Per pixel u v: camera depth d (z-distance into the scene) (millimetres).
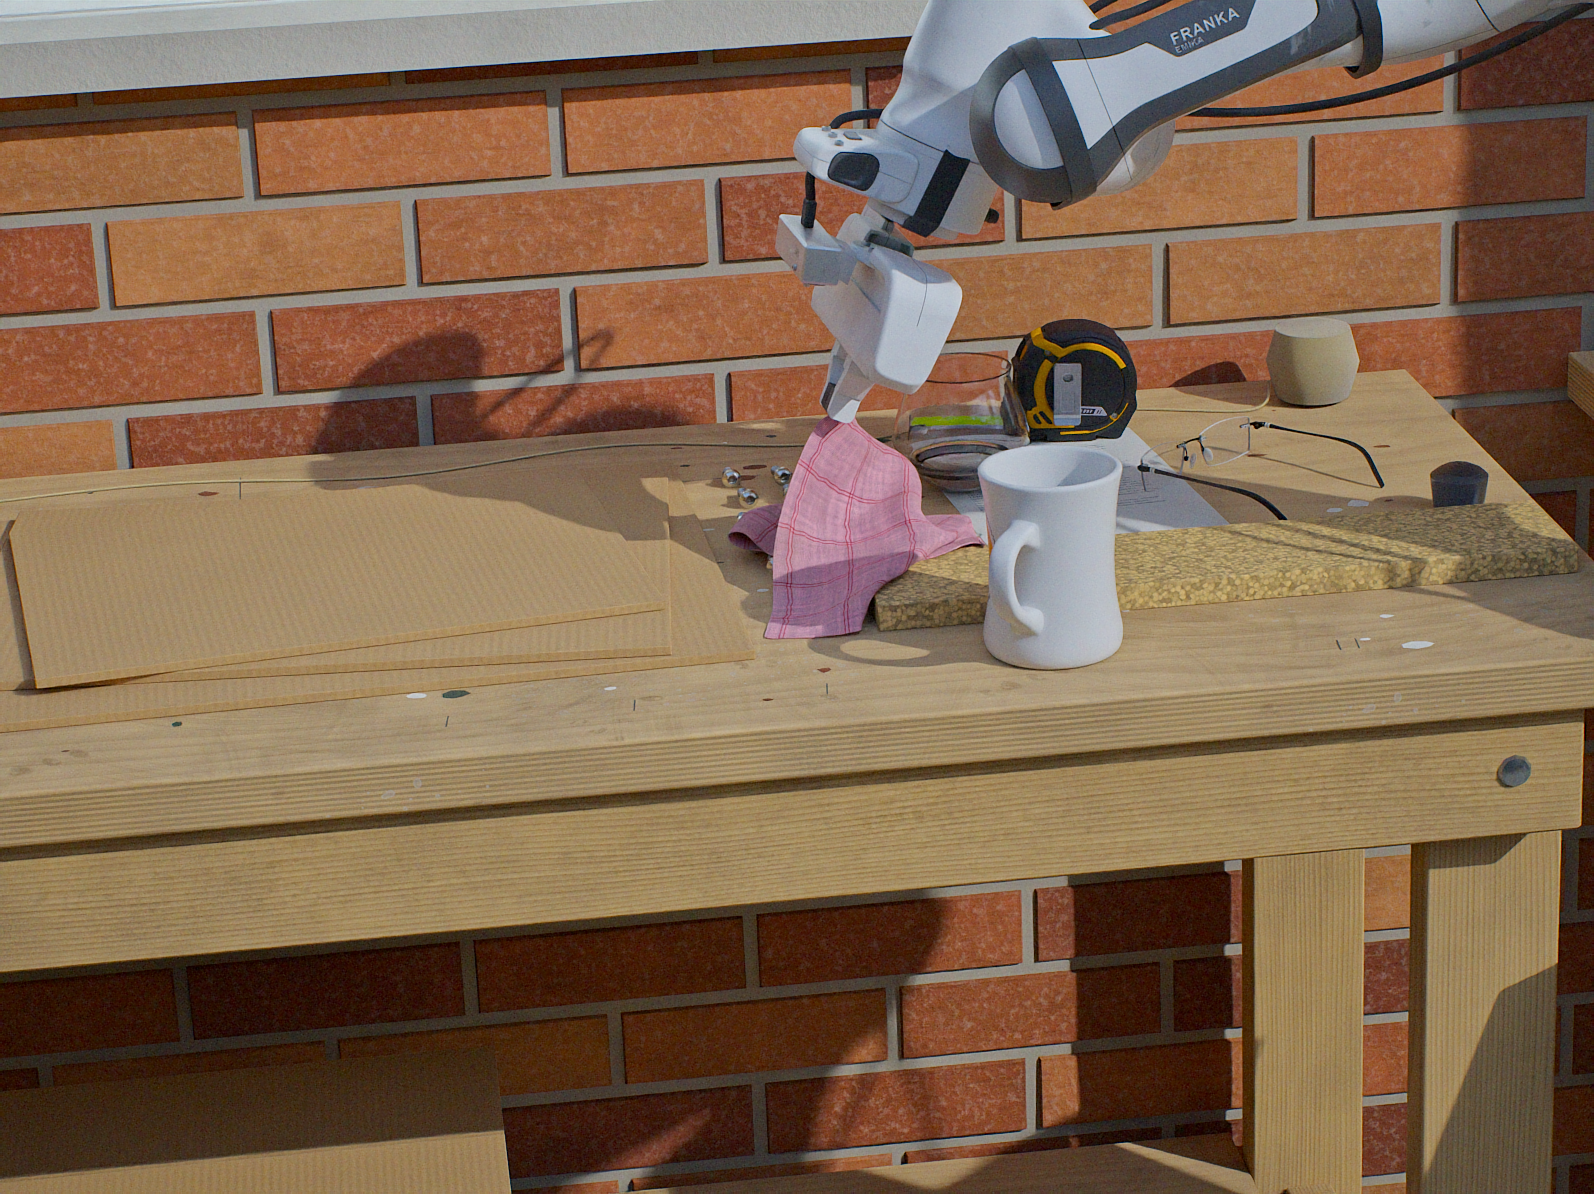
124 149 2749
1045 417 2770
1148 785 2345
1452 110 2868
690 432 2842
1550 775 2378
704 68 2786
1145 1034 3100
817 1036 3059
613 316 2836
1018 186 2342
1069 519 2314
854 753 2294
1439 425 2780
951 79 2418
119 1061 2992
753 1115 3080
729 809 2315
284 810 2260
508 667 2375
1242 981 3011
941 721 2294
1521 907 2449
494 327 2828
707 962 3025
